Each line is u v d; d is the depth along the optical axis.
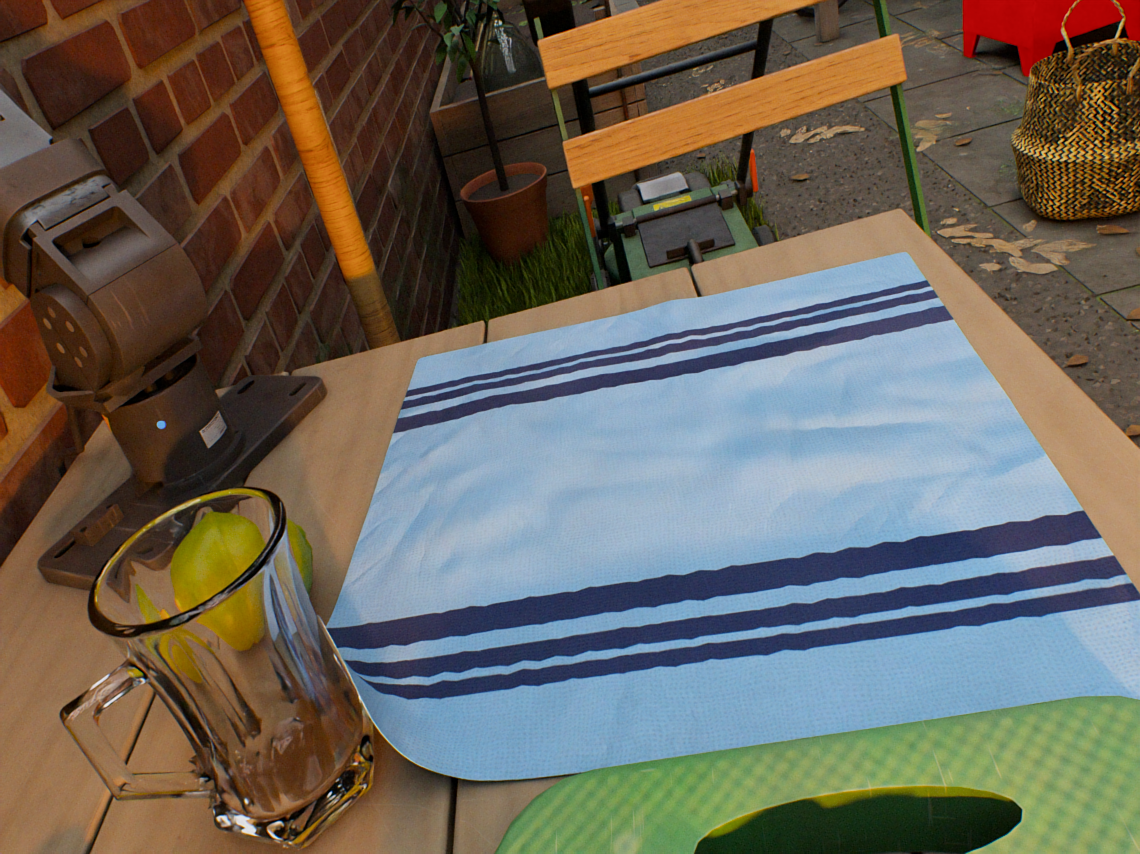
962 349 0.463
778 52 3.910
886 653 0.326
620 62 0.984
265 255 1.284
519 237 2.627
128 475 0.588
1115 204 2.035
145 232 0.482
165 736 0.388
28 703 0.429
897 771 0.259
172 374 0.524
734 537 0.394
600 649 0.362
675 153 0.999
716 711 0.325
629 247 1.915
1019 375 0.437
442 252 2.668
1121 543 0.341
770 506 0.404
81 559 0.499
